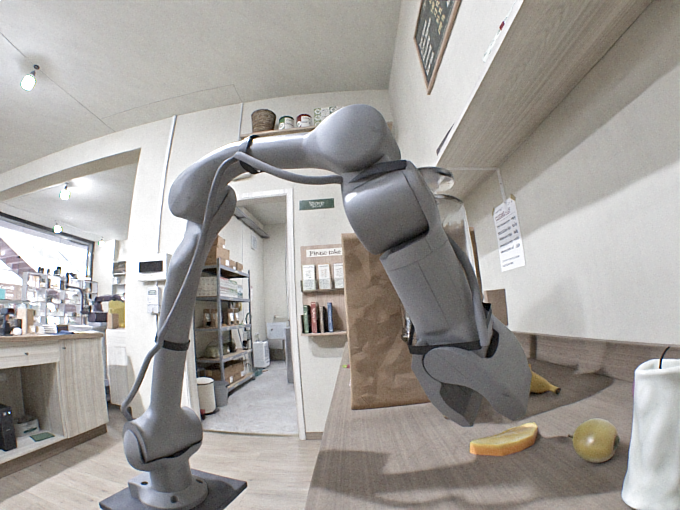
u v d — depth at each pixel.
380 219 0.240
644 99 0.307
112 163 2.855
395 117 2.529
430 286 0.244
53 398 1.485
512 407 0.235
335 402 0.542
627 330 0.395
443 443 0.324
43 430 1.423
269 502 1.295
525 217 0.742
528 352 0.713
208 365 3.723
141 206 2.564
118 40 1.614
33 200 3.805
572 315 0.558
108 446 1.664
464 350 0.243
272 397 3.463
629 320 0.392
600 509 0.138
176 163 2.632
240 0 1.576
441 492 0.220
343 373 0.810
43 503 0.831
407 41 1.729
